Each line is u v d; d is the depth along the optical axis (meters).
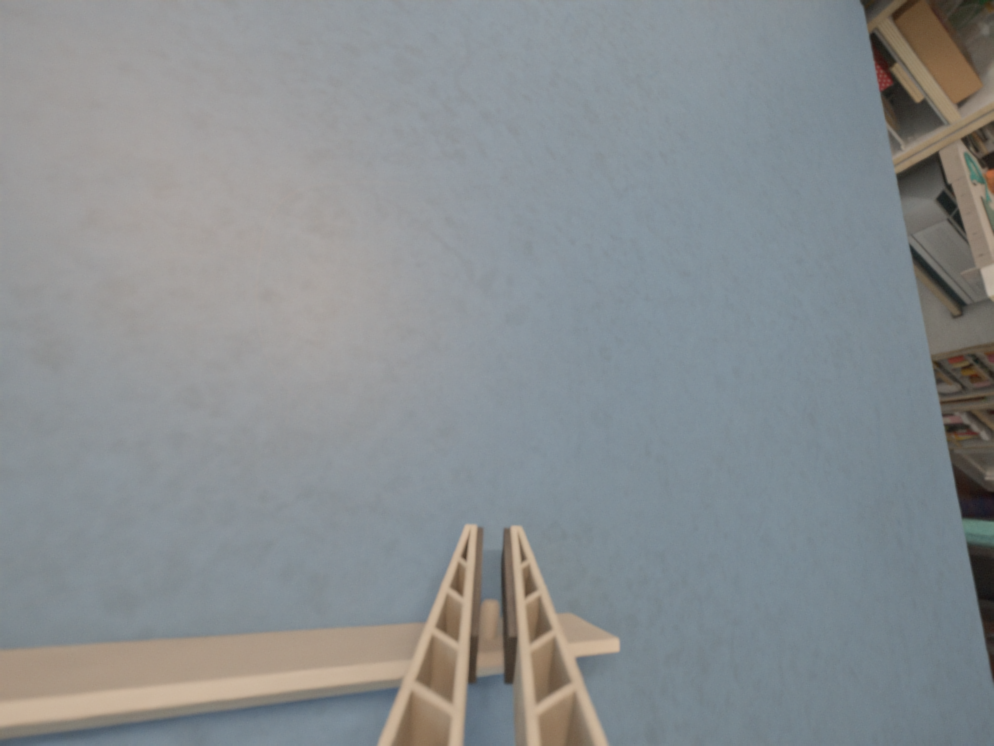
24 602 0.070
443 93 0.152
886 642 0.187
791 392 0.209
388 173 0.130
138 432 0.084
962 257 1.278
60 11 0.099
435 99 0.149
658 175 0.207
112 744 0.071
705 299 0.195
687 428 0.163
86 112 0.095
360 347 0.110
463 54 0.163
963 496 2.222
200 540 0.084
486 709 0.100
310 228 0.113
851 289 0.285
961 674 0.210
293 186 0.114
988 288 0.720
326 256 0.113
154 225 0.095
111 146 0.096
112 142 0.096
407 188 0.132
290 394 0.099
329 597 0.091
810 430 0.207
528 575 0.087
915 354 0.309
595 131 0.191
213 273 0.098
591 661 0.116
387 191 0.128
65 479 0.077
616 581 0.128
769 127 0.297
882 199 0.382
